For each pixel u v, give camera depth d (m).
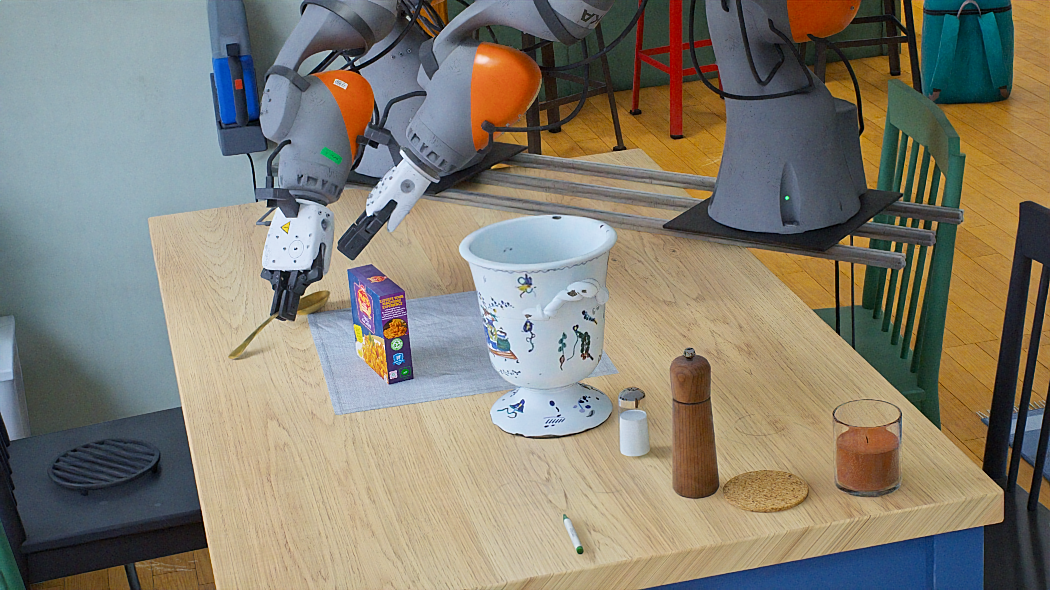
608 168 3.511
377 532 2.327
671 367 2.311
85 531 3.043
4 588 2.628
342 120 2.966
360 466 2.496
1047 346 4.569
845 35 7.011
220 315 3.027
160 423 3.398
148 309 4.063
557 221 2.598
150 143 3.950
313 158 2.953
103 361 4.077
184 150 3.971
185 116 3.948
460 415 2.619
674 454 2.345
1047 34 7.179
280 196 2.918
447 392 2.690
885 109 6.443
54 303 4.013
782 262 5.204
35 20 3.818
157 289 4.053
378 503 2.397
